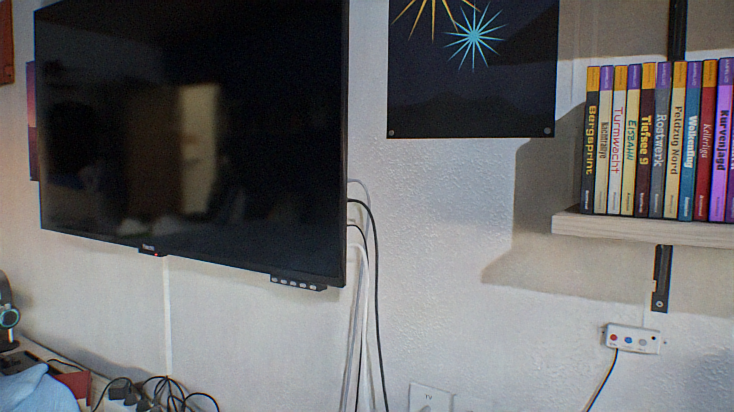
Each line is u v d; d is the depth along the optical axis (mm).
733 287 611
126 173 1132
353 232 928
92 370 1513
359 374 851
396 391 902
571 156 707
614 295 690
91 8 1170
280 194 873
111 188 1171
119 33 1110
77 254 1507
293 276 868
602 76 525
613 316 693
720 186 473
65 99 1266
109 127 1158
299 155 842
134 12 1074
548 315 743
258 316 1084
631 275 676
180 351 1251
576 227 526
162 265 1235
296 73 833
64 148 1286
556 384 743
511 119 751
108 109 1155
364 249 828
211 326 1175
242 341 1119
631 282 677
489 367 800
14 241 1763
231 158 934
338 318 963
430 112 823
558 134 716
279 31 847
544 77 719
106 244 1408
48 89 1314
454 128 802
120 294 1387
